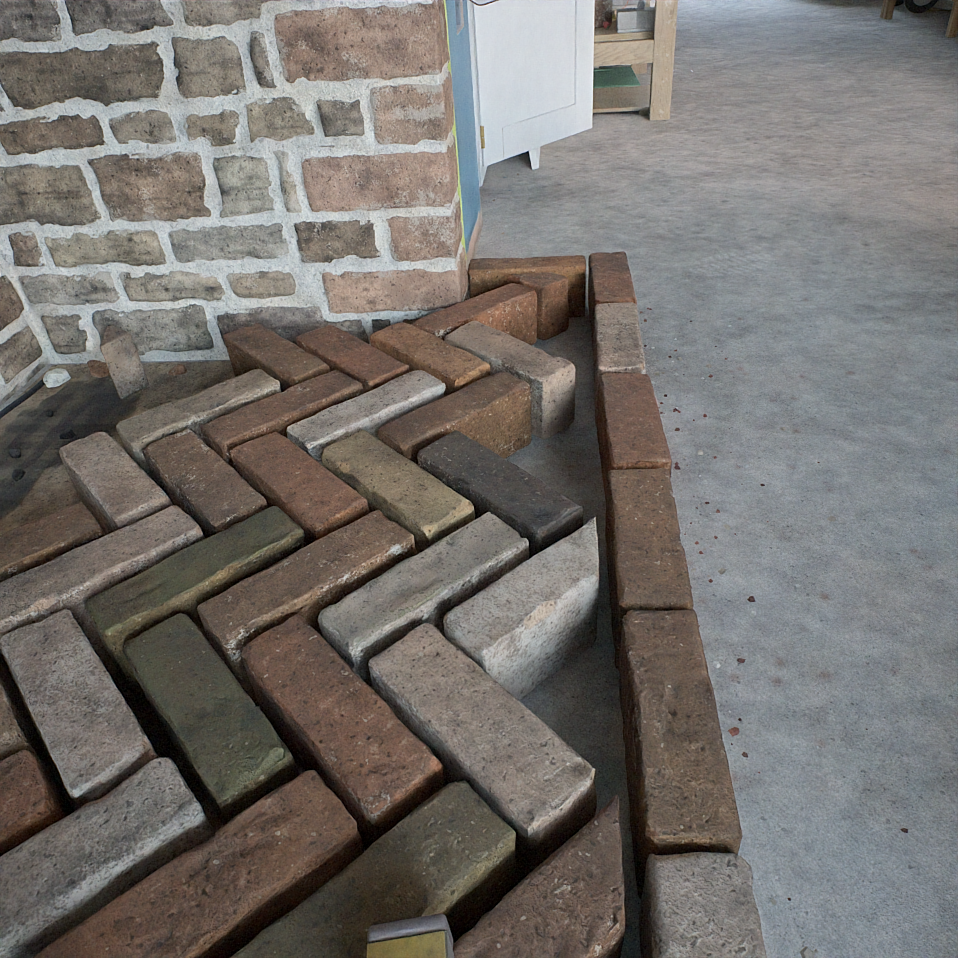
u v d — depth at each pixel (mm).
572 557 791
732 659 807
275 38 1121
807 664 795
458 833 560
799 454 1088
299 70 1141
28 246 1339
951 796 672
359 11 1090
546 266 1438
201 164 1233
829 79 3115
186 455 993
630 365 1104
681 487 1046
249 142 1207
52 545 864
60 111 1206
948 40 3645
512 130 1939
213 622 752
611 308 1264
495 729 633
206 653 721
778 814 669
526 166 2381
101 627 759
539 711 771
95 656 733
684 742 607
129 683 794
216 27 1117
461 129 1554
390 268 1317
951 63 3209
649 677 661
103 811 595
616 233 1853
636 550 793
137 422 1067
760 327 1408
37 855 570
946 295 1463
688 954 487
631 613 721
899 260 1610
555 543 813
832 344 1339
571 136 2646
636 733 623
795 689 771
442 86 1145
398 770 606
